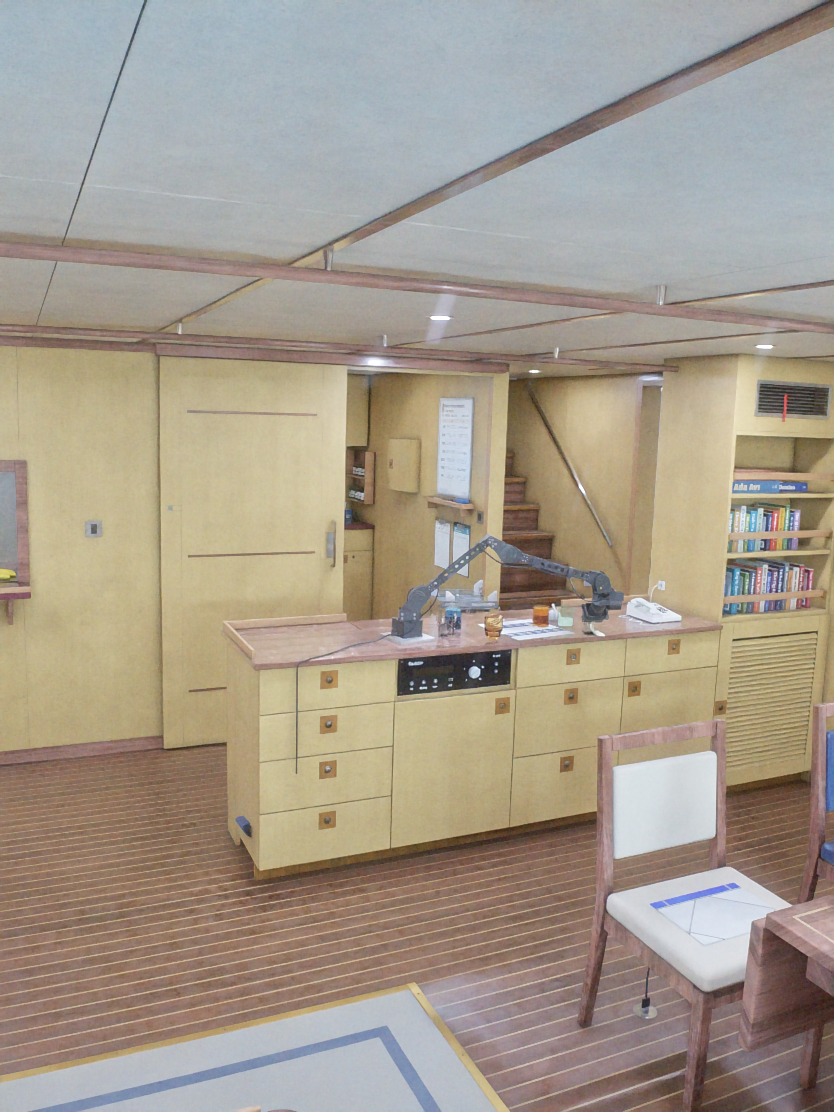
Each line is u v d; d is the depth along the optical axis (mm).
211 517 4570
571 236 1589
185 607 4582
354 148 1104
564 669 3725
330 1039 2493
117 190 1341
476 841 3748
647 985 2649
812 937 1751
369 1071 2371
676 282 2052
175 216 1516
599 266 1882
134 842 3631
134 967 2798
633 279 2033
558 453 6464
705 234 1526
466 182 1226
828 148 1025
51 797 4020
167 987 2705
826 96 864
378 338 3788
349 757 3382
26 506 4232
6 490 5764
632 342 3579
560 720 3755
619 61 805
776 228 1454
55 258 1570
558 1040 2524
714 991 2128
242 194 1353
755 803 4195
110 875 3360
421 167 1181
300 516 4761
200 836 3707
